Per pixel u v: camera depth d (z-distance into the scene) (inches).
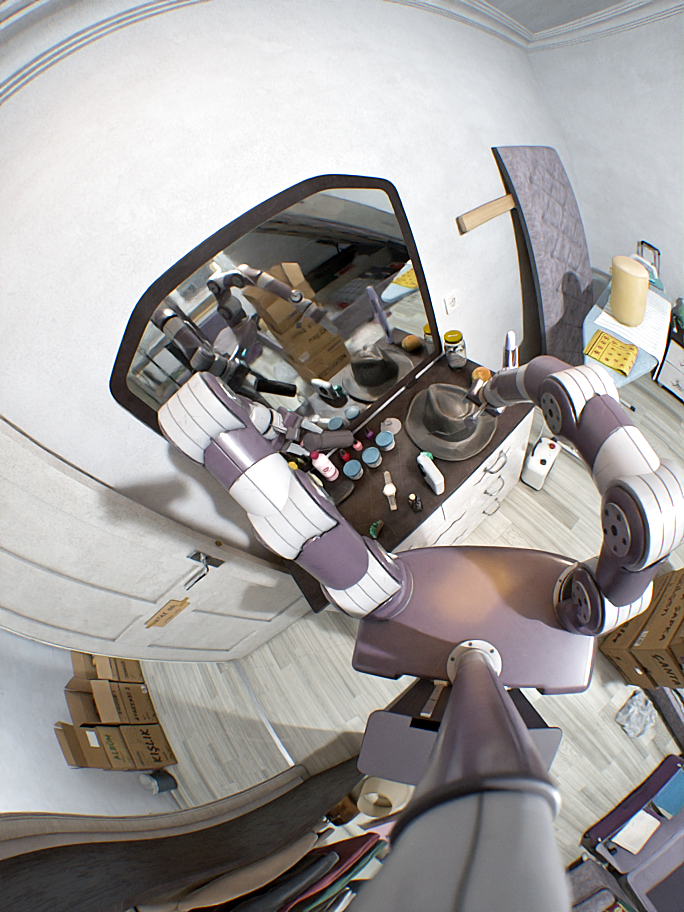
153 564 33.09
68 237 13.02
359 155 20.72
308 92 12.22
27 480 17.82
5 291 11.28
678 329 34.17
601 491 9.26
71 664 64.52
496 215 31.69
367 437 44.34
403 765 8.57
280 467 13.47
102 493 23.64
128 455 29.14
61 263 14.19
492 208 30.73
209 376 11.98
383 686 53.06
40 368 18.27
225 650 60.52
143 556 31.43
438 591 18.84
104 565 28.76
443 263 35.79
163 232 18.27
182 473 34.75
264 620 59.64
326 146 18.75
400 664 17.43
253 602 52.18
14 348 15.26
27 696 36.77
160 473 32.90
